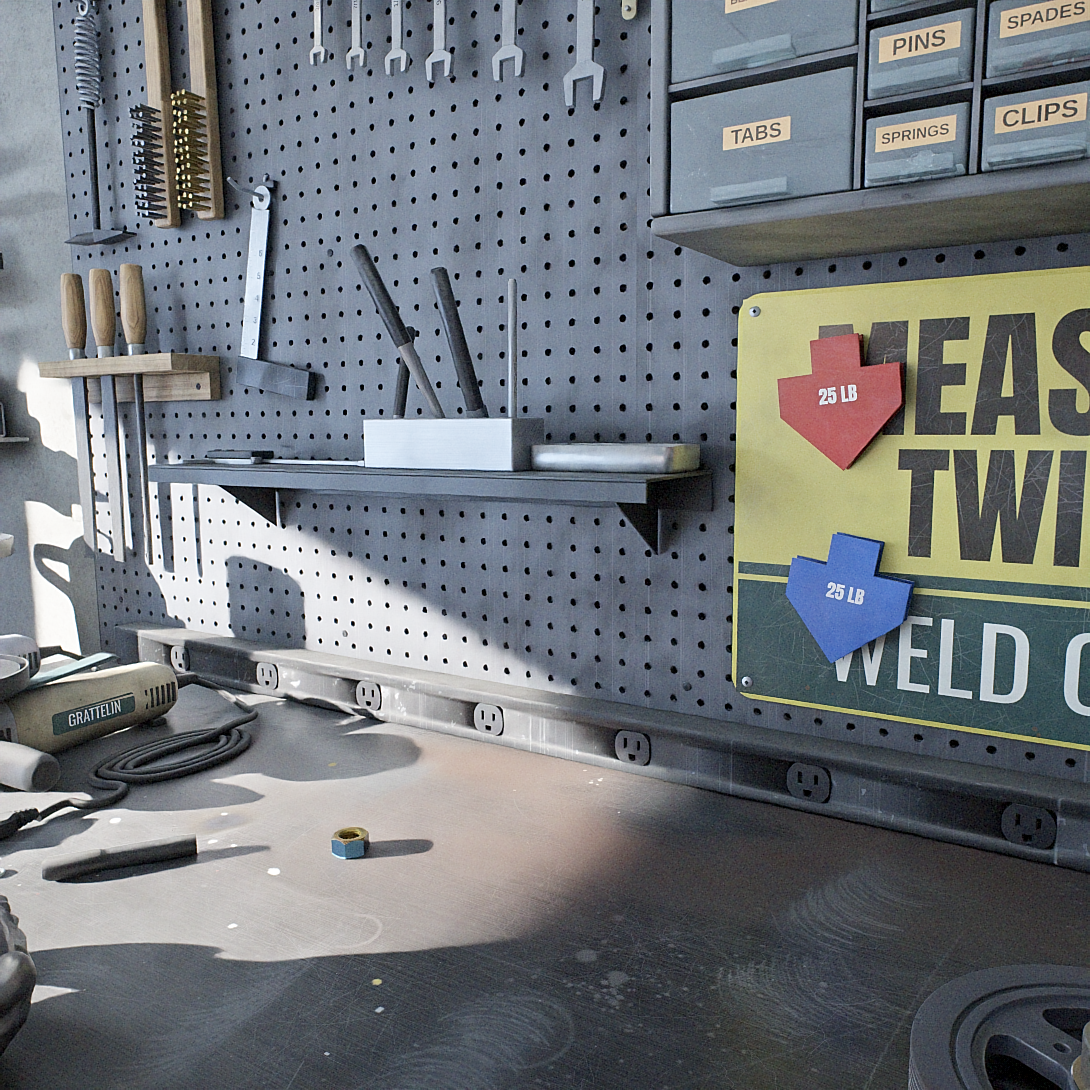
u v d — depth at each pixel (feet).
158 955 1.784
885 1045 1.509
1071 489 2.090
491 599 3.000
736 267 2.446
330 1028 1.564
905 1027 1.553
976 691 2.246
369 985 1.682
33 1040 1.542
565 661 2.877
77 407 3.850
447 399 2.999
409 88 2.940
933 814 2.219
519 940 1.823
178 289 3.630
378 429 2.759
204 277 3.543
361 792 2.558
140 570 3.974
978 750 2.269
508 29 2.646
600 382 2.698
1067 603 2.121
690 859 2.151
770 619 2.500
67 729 2.822
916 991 1.650
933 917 1.893
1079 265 2.040
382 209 3.048
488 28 2.757
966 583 2.229
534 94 2.702
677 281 2.556
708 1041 1.522
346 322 3.189
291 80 3.192
